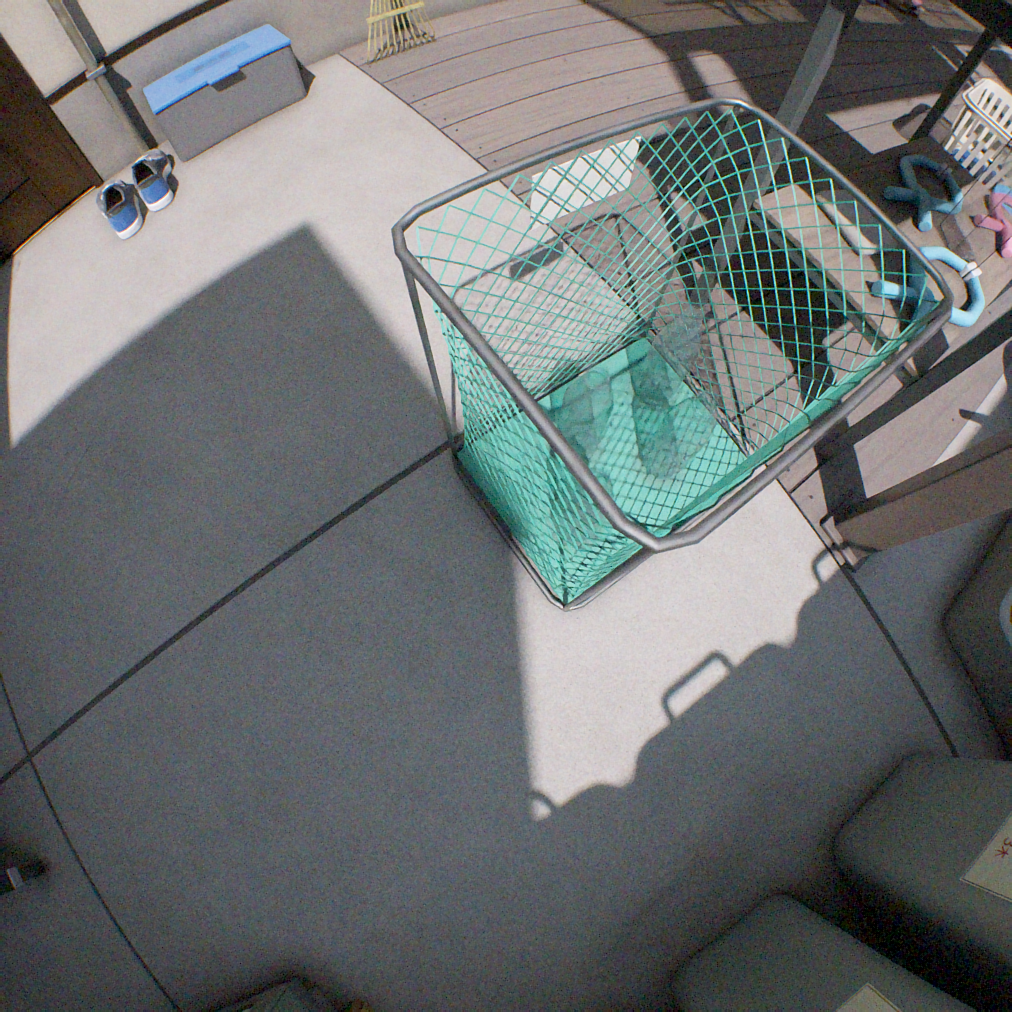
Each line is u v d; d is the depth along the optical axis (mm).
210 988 553
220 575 722
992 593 635
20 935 528
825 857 634
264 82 901
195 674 684
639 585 734
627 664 706
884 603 733
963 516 495
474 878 628
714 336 834
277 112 998
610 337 832
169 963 558
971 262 558
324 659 698
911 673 709
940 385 501
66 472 756
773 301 860
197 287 853
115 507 743
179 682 680
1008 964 251
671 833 648
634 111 995
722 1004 462
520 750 675
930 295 527
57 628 688
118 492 749
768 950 507
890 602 733
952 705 690
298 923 598
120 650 686
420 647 706
